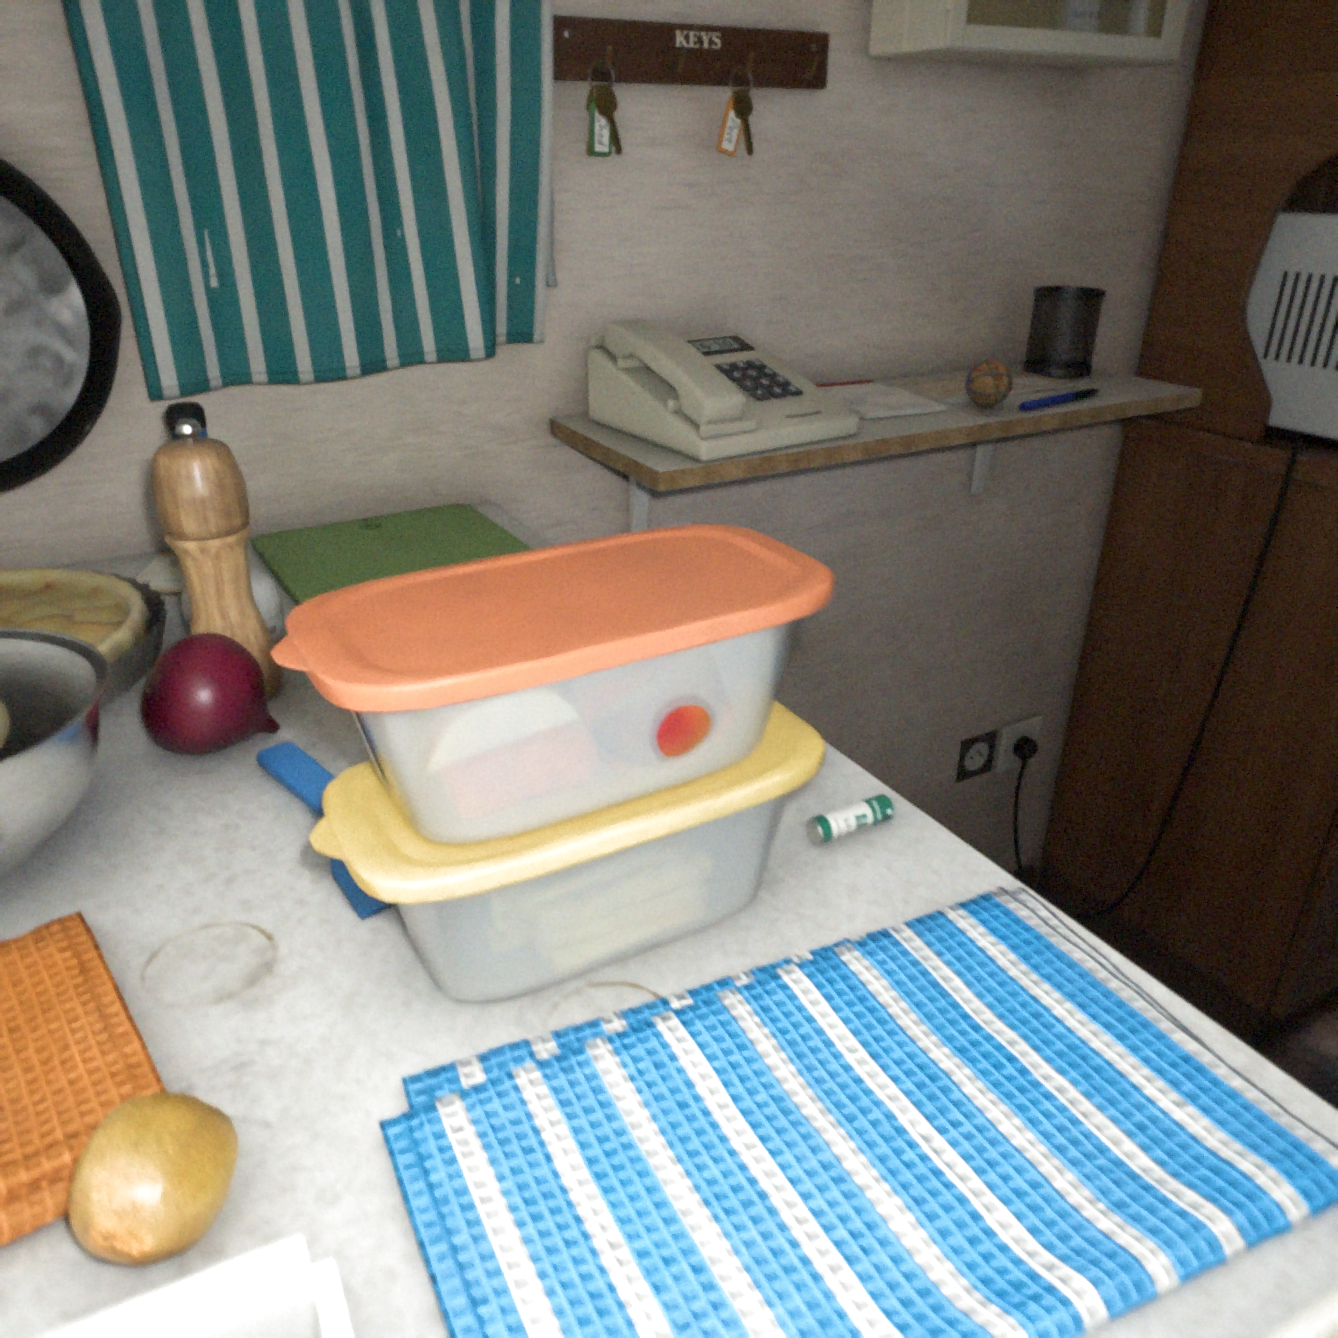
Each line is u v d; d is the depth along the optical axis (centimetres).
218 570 65.0
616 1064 40.8
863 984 44.7
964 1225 34.9
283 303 86.5
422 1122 38.2
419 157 87.9
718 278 112.1
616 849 42.1
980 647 157.0
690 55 99.9
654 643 39.0
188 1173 33.1
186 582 65.8
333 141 83.0
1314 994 155.2
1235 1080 40.1
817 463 98.5
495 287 96.9
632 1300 32.6
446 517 101.4
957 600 150.4
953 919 48.3
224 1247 34.7
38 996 43.3
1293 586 136.5
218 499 62.8
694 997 44.4
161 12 76.5
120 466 91.1
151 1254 32.3
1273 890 148.5
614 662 38.4
